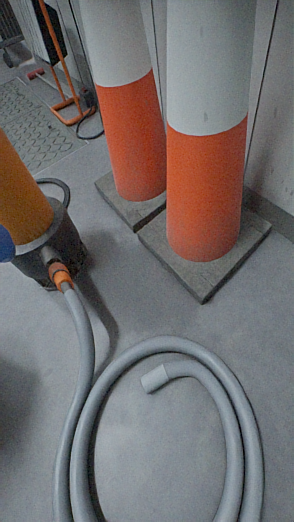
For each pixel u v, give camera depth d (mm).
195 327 369
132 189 486
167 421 307
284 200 395
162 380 309
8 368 375
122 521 263
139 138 414
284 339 341
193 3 184
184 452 288
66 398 339
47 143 759
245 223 434
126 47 327
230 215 346
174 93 241
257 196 439
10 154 294
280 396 305
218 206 321
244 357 336
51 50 665
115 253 471
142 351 334
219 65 208
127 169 455
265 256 420
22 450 312
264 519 249
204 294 370
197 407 311
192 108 237
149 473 282
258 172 409
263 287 389
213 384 295
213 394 294
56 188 616
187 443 292
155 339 336
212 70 211
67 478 274
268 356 332
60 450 280
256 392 311
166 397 322
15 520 275
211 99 227
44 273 396
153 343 334
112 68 340
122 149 428
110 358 361
